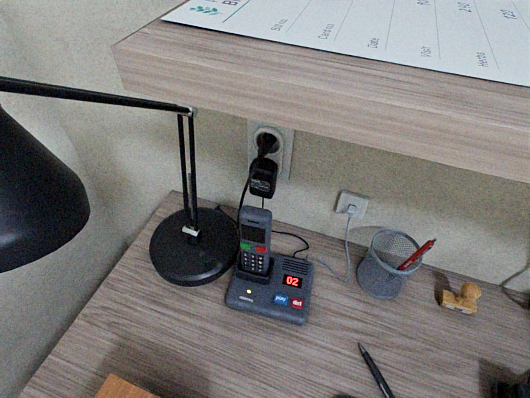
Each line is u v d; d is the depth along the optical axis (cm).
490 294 55.9
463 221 49.6
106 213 88.3
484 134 11.7
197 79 14.2
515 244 49.4
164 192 72.3
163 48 14.5
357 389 45.4
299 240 62.3
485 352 49.3
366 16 18.1
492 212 46.6
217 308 52.6
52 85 25.2
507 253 51.2
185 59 13.9
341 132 13.6
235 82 13.6
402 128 12.6
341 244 62.0
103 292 53.8
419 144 12.8
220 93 14.3
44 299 75.0
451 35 16.6
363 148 46.2
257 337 49.7
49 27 49.7
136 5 42.2
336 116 13.2
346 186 52.5
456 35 16.6
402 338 50.4
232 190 63.5
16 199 19.3
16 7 49.1
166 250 56.5
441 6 19.8
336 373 46.7
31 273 69.6
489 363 48.3
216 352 48.1
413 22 17.7
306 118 13.7
